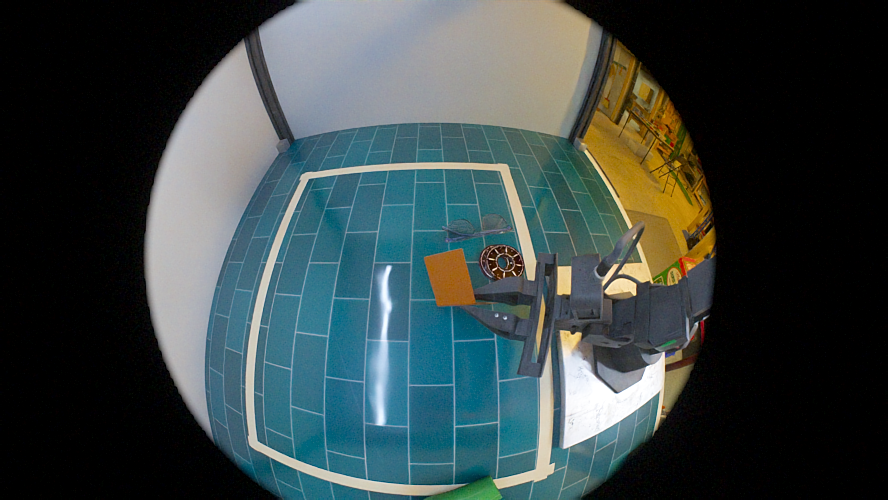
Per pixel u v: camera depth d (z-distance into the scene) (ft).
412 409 0.900
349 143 1.937
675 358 2.744
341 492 0.591
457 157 1.775
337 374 0.974
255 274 1.245
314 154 1.885
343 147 1.906
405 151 1.824
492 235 1.380
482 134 1.985
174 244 0.709
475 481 0.636
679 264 2.229
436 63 1.482
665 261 4.371
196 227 0.951
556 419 0.820
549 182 1.651
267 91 1.328
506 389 0.937
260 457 0.600
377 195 1.557
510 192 1.572
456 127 2.046
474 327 1.104
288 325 1.089
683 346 0.398
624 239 0.294
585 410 0.773
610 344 0.580
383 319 1.127
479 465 0.728
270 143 1.783
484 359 1.020
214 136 0.938
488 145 1.884
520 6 0.777
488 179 1.639
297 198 1.580
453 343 1.065
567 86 1.482
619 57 5.464
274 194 1.629
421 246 1.343
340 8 0.799
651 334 0.397
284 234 1.405
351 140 1.965
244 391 0.840
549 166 1.766
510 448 0.767
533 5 0.717
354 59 1.370
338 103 1.792
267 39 0.806
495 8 0.867
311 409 0.862
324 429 0.812
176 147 0.525
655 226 5.092
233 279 1.220
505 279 0.805
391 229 1.406
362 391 0.938
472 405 0.906
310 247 1.347
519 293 0.761
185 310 0.784
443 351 1.046
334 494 0.572
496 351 1.038
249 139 1.424
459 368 1.002
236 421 0.702
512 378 0.964
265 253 1.328
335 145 1.938
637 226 0.330
